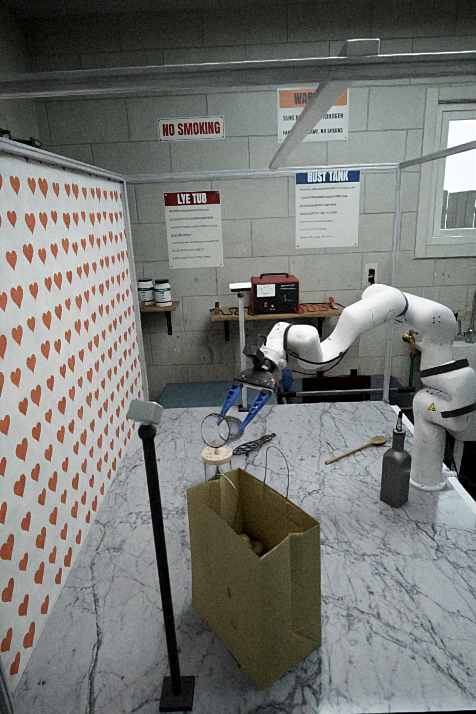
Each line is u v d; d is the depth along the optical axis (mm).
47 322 1079
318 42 2181
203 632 971
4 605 843
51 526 1058
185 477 1549
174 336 2637
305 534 818
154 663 907
